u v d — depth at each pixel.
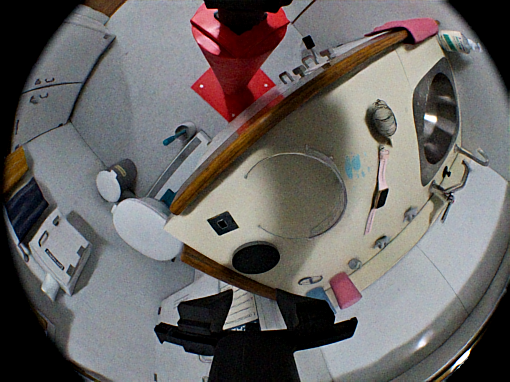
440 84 0.230
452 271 0.196
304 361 0.242
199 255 0.267
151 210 0.625
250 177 0.222
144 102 0.766
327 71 0.147
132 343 0.336
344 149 0.228
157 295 0.687
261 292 0.331
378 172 0.263
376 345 0.229
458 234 0.234
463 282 0.142
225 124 0.960
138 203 0.596
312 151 0.191
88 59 0.334
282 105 0.160
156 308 0.617
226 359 0.057
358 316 0.335
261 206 0.247
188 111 0.872
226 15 0.110
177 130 0.848
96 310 0.304
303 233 0.294
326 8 0.399
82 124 0.647
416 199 0.346
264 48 0.180
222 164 0.178
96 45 0.303
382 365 0.164
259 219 0.259
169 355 0.343
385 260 0.388
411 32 0.100
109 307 0.383
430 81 0.179
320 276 0.386
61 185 0.425
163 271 0.850
